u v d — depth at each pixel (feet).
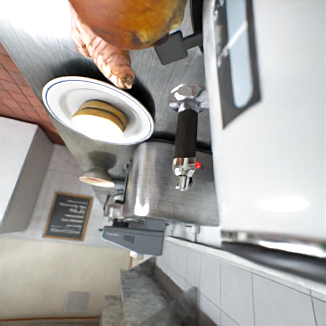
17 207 7.085
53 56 0.806
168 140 1.375
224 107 0.280
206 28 0.400
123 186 2.906
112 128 1.075
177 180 0.815
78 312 7.944
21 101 6.174
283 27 0.207
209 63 0.367
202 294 2.346
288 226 0.174
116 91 0.872
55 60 0.824
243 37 0.253
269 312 1.422
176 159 0.823
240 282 1.751
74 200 8.983
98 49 0.478
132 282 3.959
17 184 6.765
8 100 6.234
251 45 0.238
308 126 0.171
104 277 8.511
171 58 0.593
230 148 0.260
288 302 1.300
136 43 0.414
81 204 9.018
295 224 0.169
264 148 0.203
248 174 0.220
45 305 7.733
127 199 1.469
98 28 0.377
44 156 8.529
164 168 1.310
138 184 1.316
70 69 0.861
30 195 7.918
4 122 7.105
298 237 0.165
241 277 1.750
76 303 7.956
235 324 1.729
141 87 0.912
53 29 0.693
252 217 0.211
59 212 8.681
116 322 5.792
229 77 0.272
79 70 0.859
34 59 0.838
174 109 1.034
